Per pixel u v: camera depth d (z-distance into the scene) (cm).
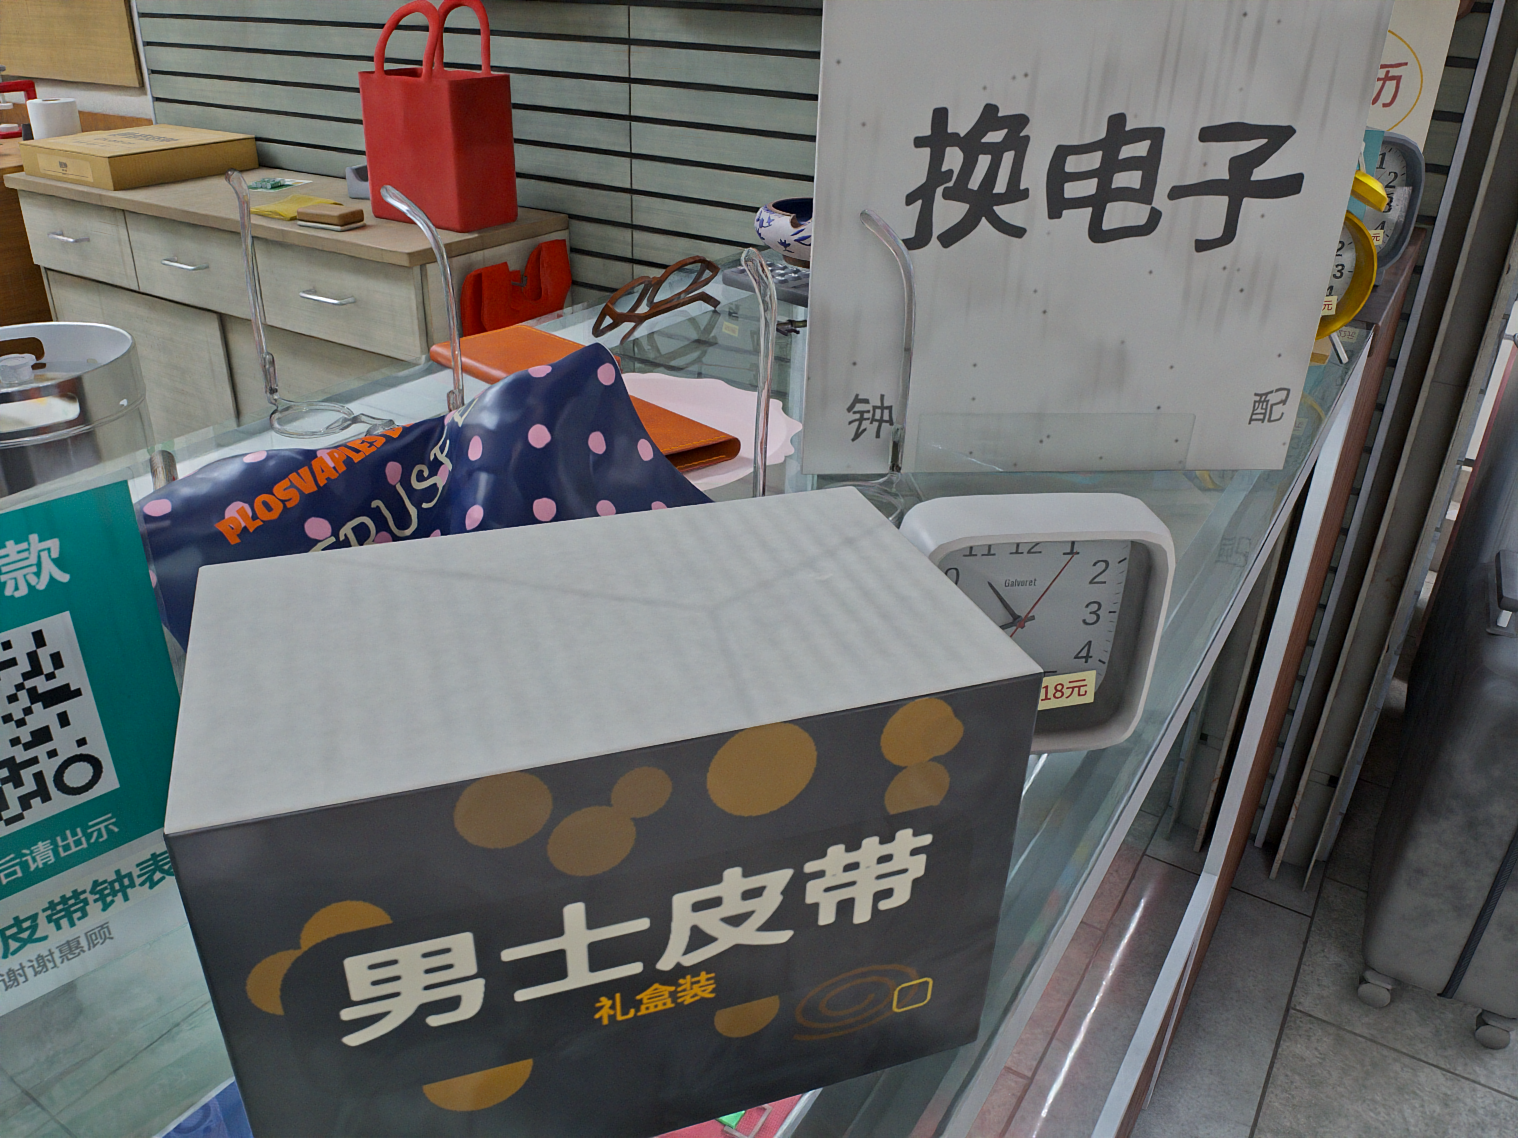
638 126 191.1
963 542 35.6
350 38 217.9
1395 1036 148.1
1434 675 156.7
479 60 203.4
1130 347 58.8
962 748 24.3
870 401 58.7
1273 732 142.5
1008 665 24.2
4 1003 28.2
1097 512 37.0
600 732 21.7
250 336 215.0
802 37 169.8
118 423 194.7
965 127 52.8
